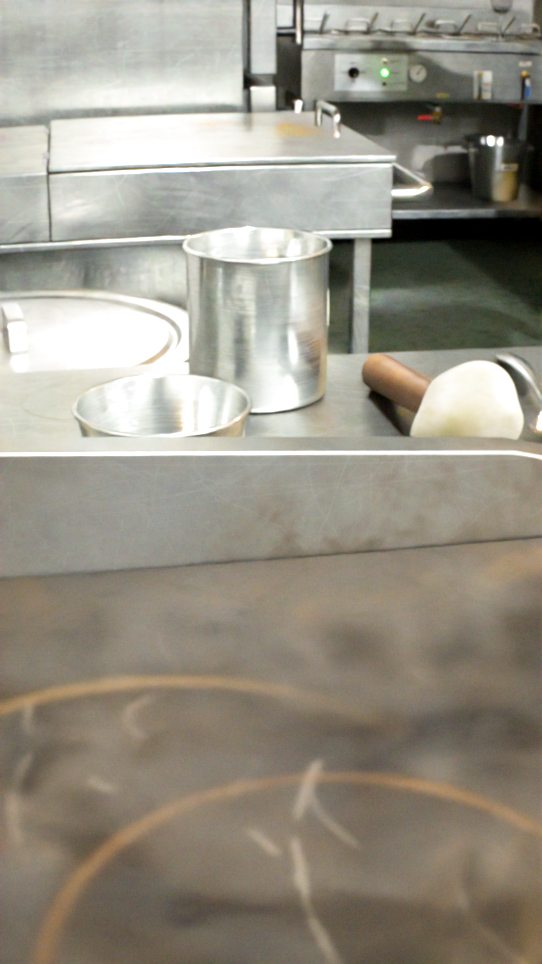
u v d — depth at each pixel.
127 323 1.289
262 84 2.140
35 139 1.834
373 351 3.653
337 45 4.213
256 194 1.608
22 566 0.547
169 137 1.767
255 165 1.598
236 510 0.553
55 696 0.460
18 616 0.515
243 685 0.469
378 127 5.025
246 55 2.111
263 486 0.551
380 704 0.457
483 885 0.364
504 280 4.452
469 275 4.510
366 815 0.397
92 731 0.440
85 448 0.535
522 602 0.527
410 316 3.998
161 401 0.664
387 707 0.455
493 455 0.564
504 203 4.715
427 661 0.484
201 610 0.521
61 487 0.535
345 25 4.788
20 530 0.540
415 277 4.469
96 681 0.470
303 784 0.412
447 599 0.530
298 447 0.552
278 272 0.700
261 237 0.775
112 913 0.353
